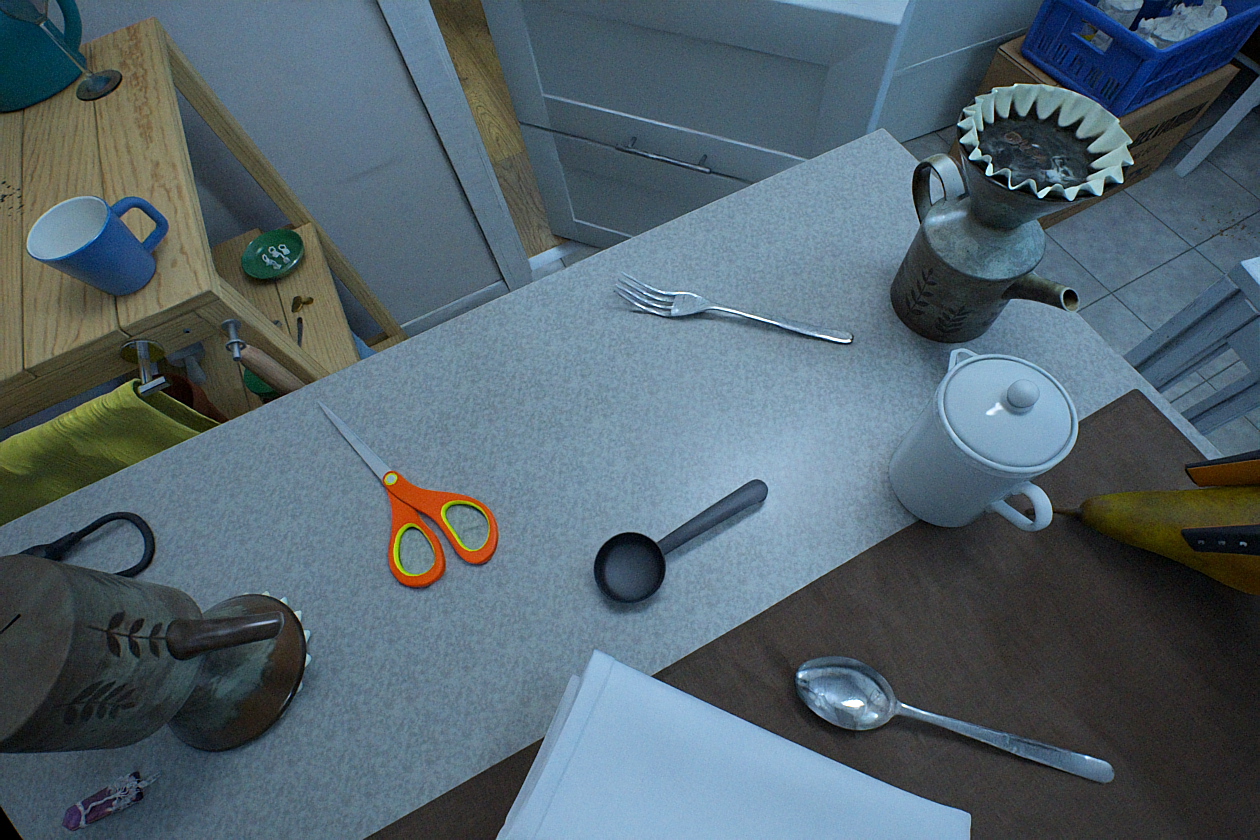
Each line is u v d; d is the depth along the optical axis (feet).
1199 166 5.600
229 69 3.000
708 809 0.987
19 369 1.760
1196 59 4.236
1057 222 5.376
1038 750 1.128
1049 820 1.095
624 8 3.347
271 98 3.201
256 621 1.046
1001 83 4.937
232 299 1.976
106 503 1.482
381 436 1.523
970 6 4.767
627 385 1.550
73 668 0.798
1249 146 5.682
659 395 1.532
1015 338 1.549
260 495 1.470
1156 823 1.081
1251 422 4.466
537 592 1.333
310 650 1.302
